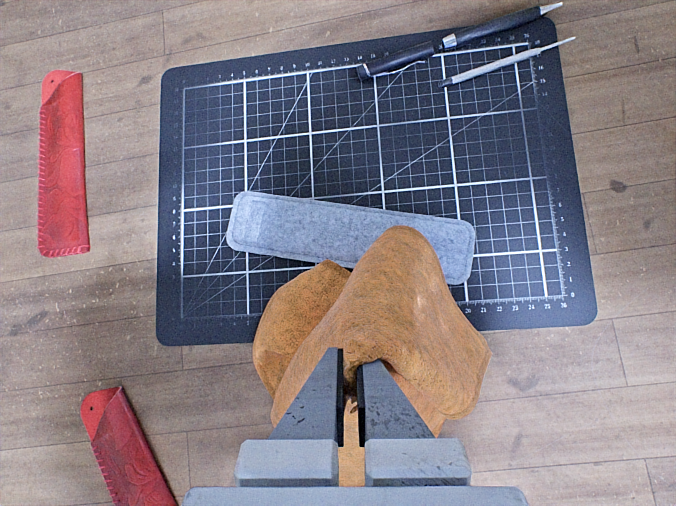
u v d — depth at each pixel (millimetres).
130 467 295
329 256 297
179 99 341
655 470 258
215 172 327
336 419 137
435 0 327
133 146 344
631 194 285
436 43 318
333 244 295
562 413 270
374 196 306
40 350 328
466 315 285
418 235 264
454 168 301
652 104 292
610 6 307
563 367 274
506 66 308
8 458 318
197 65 344
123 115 350
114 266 330
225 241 317
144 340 317
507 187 294
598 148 292
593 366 272
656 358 268
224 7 352
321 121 321
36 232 344
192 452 299
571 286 279
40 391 323
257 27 345
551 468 266
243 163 325
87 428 311
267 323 293
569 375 273
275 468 105
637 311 273
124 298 325
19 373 327
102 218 338
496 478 270
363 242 292
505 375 278
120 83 355
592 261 282
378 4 333
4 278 342
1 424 323
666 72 294
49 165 348
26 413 321
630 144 290
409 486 105
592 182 290
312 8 340
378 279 210
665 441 260
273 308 295
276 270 308
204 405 303
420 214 293
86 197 343
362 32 331
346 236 295
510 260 286
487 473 271
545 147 295
